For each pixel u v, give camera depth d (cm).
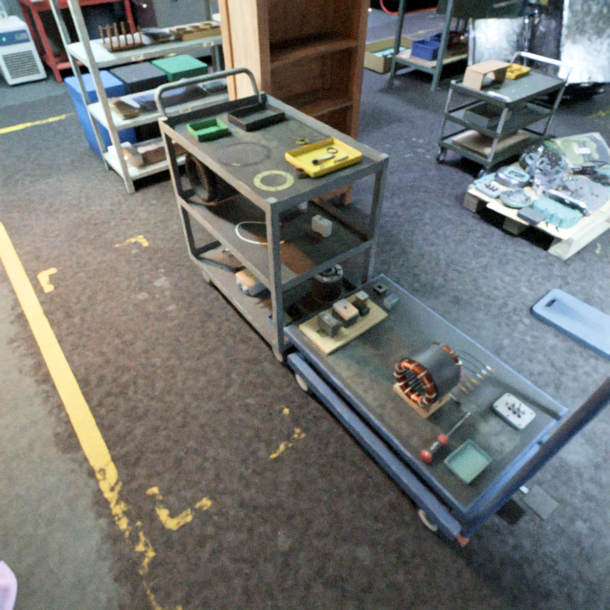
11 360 192.8
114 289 225.7
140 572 134.5
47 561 136.6
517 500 150.1
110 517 146.0
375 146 343.6
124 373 187.9
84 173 312.7
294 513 147.0
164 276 233.0
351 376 144.6
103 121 267.4
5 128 367.6
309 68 238.8
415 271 236.1
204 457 161.0
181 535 142.0
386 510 147.7
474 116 289.8
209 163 150.9
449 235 259.5
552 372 188.5
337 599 129.6
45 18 461.6
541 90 277.8
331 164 152.8
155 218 272.1
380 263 240.9
